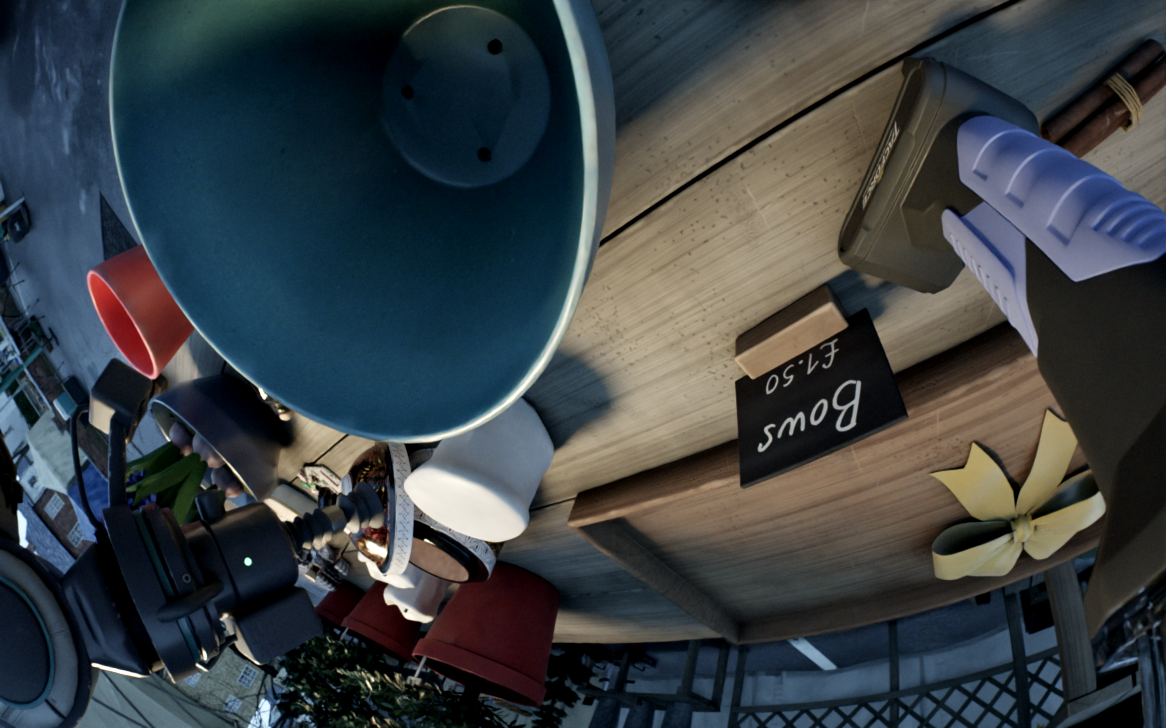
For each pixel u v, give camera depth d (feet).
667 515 1.073
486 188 0.666
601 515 1.009
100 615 0.236
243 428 1.229
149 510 0.365
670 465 0.968
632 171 0.619
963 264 0.470
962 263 0.468
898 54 0.412
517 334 0.476
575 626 1.844
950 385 0.586
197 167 0.440
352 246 0.629
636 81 0.537
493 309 0.553
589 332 0.818
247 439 1.229
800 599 1.203
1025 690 2.398
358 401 0.515
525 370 0.375
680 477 0.916
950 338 0.620
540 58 0.531
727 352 0.766
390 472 1.036
